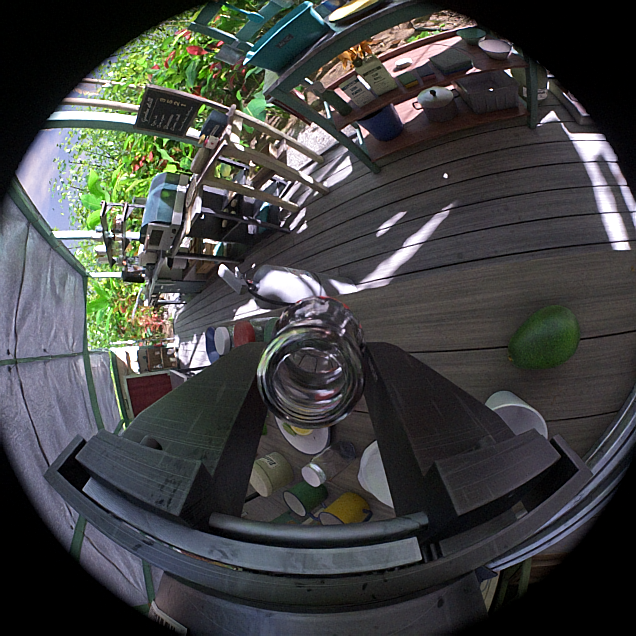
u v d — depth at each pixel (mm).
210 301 2949
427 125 728
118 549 848
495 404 158
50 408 961
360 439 371
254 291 871
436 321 277
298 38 268
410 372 75
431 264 972
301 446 473
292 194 1637
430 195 920
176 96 521
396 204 1060
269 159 971
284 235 1720
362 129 992
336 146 1282
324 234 1429
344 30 217
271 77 451
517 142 506
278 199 1424
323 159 1372
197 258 1851
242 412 58
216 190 1548
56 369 1307
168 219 1170
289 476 511
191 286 2748
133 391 1680
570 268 136
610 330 93
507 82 274
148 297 2892
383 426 67
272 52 318
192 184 1147
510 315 205
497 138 578
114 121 470
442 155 822
